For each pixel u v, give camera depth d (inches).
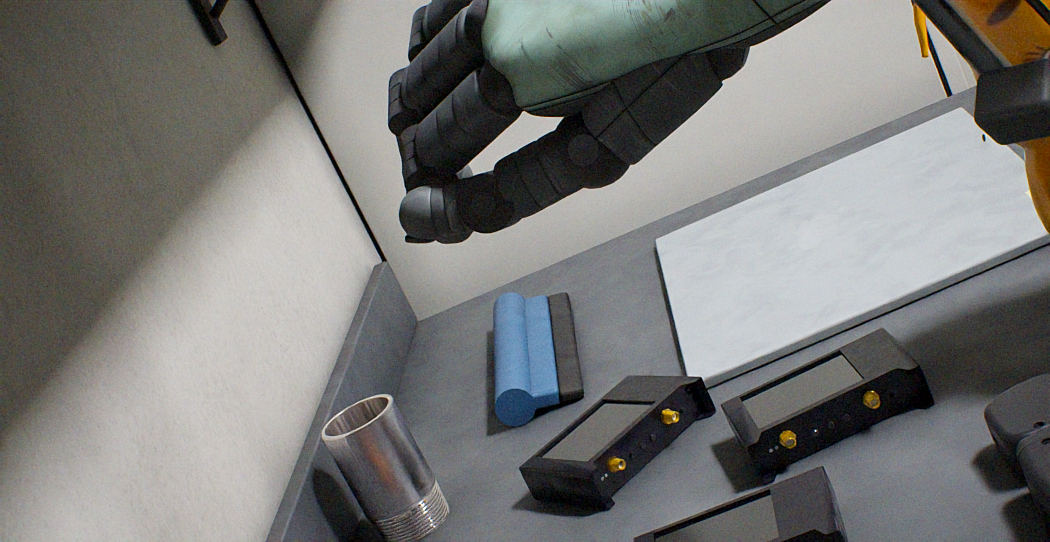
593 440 35.48
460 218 21.94
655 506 33.33
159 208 36.79
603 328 44.44
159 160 37.98
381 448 36.22
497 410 40.46
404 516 36.73
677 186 52.70
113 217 34.05
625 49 20.39
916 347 34.66
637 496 34.12
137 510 29.71
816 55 51.03
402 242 53.63
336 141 52.46
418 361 48.97
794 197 46.41
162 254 35.88
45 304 29.45
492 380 44.57
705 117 51.85
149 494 30.46
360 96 51.91
